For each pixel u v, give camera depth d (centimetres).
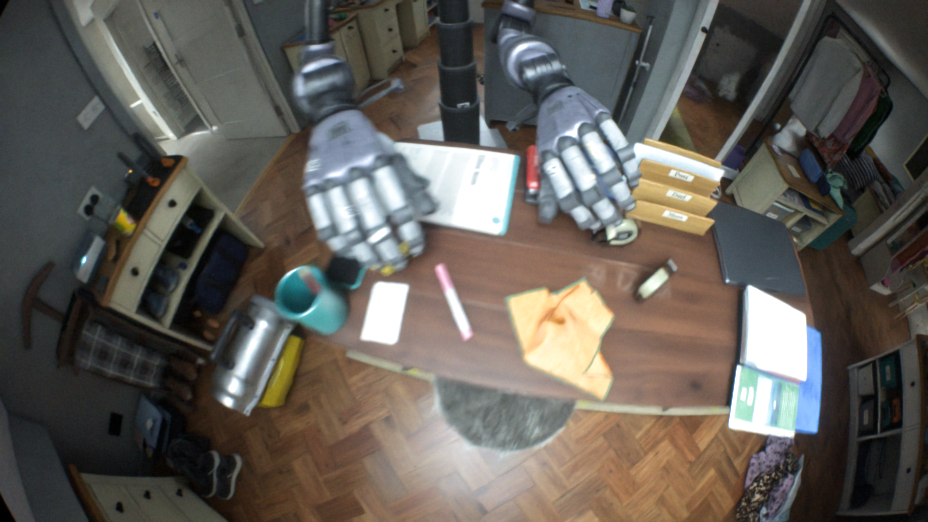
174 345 105.0
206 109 177.8
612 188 38.9
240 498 82.0
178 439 81.4
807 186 100.2
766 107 206.9
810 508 51.5
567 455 99.8
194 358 109.8
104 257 60.1
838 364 94.8
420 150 64.5
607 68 134.1
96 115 46.1
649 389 39.2
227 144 210.7
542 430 72.4
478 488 94.5
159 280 90.3
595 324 44.3
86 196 51.9
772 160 115.3
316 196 37.7
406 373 118.1
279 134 202.3
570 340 43.2
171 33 102.2
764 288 44.8
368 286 49.1
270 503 83.8
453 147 64.6
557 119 43.3
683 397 37.8
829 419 78.6
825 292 123.0
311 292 45.5
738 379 35.7
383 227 37.6
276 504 84.1
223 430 98.9
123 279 61.9
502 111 179.5
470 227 54.1
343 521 84.4
